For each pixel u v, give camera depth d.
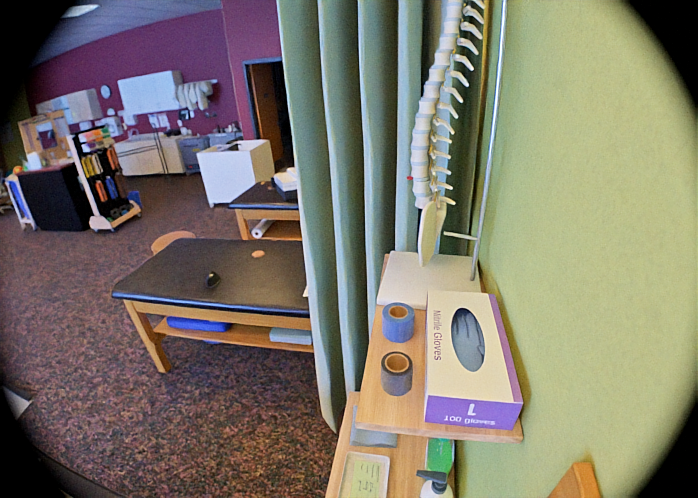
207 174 4.977
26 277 3.561
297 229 3.521
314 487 1.567
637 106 0.218
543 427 0.368
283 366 2.290
